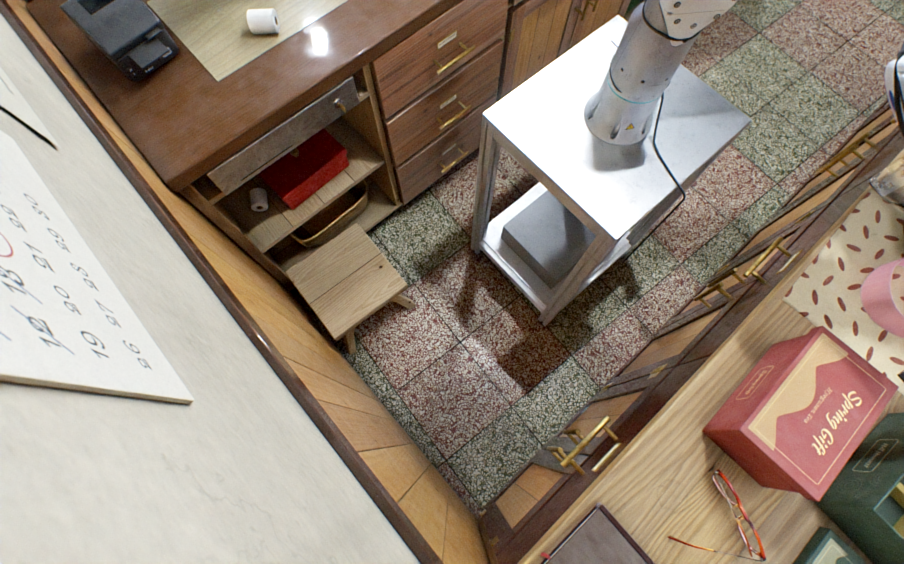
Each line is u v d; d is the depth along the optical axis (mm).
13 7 956
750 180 1997
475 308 1807
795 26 2279
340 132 1573
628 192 1023
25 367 207
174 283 535
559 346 1760
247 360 564
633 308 1809
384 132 1409
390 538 533
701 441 800
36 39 905
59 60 968
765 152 2043
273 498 343
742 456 751
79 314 283
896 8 2320
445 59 1319
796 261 964
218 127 1006
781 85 2162
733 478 781
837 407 698
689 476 782
